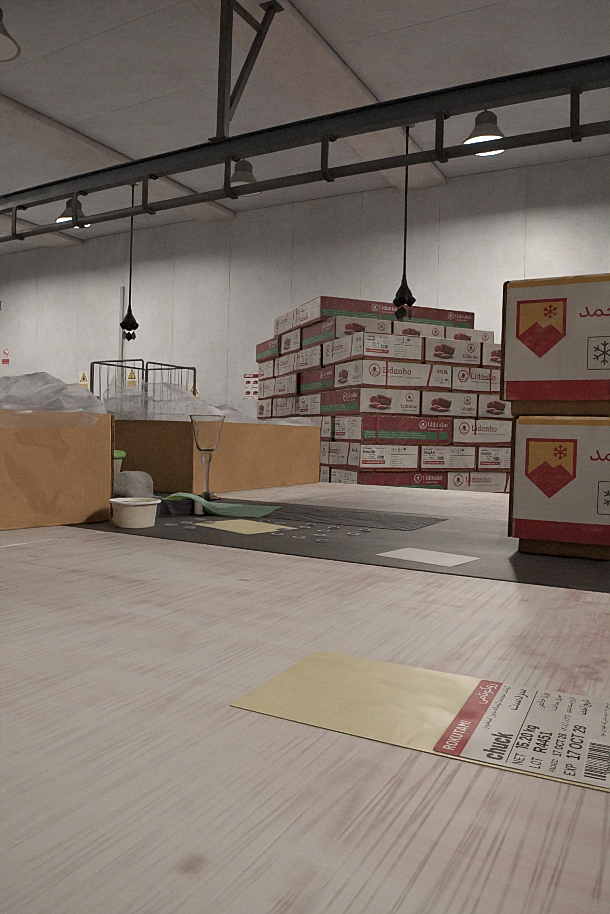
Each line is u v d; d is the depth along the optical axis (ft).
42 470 3.056
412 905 0.634
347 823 0.776
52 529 3.016
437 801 0.828
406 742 0.988
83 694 1.140
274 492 5.262
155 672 1.260
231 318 30.447
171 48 17.046
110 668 1.272
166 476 4.952
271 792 0.842
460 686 1.220
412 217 26.201
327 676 1.259
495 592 1.995
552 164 23.600
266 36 16.020
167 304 32.251
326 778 0.881
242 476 5.368
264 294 29.573
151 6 15.257
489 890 0.657
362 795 0.840
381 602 1.848
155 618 1.628
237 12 13.751
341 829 0.763
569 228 23.380
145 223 32.095
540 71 10.381
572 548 2.609
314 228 28.315
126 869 0.677
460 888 0.660
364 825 0.772
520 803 0.824
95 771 0.878
